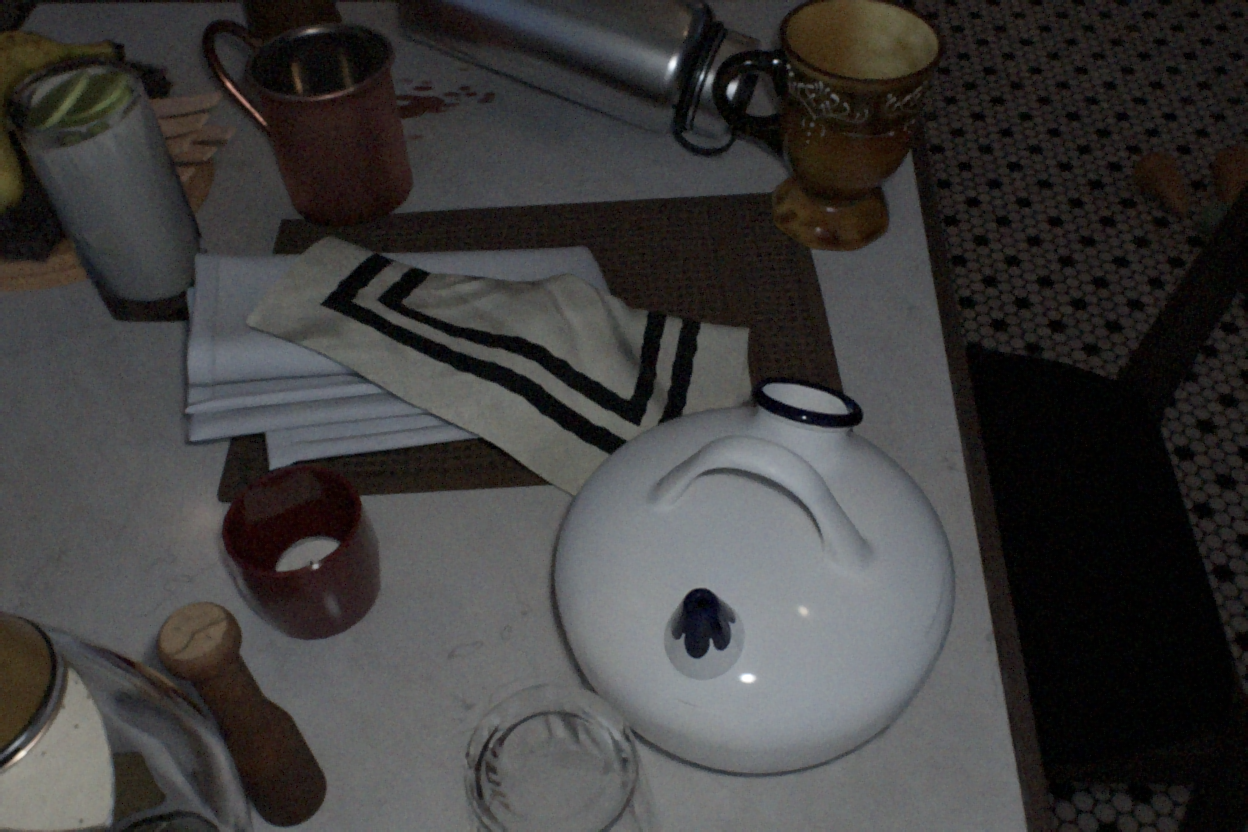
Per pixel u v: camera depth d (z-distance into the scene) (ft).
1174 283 5.841
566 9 2.494
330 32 2.473
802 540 1.548
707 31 2.521
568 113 2.781
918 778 1.686
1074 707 2.786
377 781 1.711
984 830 1.633
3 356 2.314
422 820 1.671
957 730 1.731
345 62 2.522
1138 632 2.908
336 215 2.489
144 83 2.615
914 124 2.238
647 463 1.673
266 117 2.399
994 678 1.784
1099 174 6.419
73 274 2.432
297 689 1.814
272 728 1.516
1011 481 3.222
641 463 1.677
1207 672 2.836
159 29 3.092
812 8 2.266
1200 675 2.831
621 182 2.603
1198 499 4.979
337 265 2.054
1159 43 7.228
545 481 2.051
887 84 2.090
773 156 2.645
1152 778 2.926
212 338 1.948
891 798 1.668
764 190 2.567
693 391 2.120
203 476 2.097
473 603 1.904
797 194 2.430
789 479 1.451
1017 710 1.750
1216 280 3.159
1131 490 3.195
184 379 2.255
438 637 1.865
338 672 1.830
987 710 1.750
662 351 2.150
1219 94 6.861
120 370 2.277
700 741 1.485
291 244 2.491
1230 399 5.335
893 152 2.243
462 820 1.669
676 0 2.518
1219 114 6.735
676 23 2.485
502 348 2.003
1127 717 2.771
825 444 1.637
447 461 2.088
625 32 2.485
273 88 2.467
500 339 2.018
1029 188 6.362
